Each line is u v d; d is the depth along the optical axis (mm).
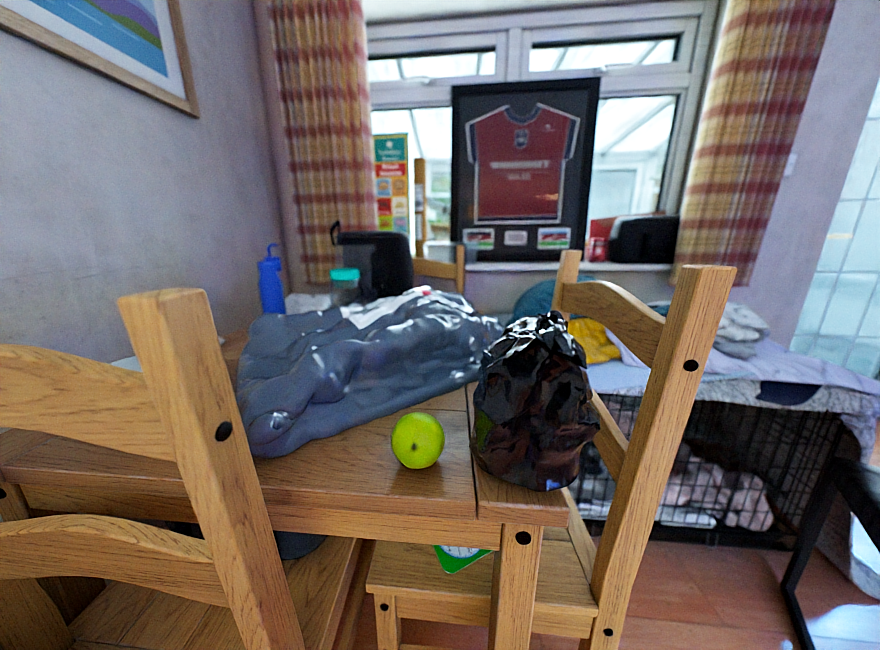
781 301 1290
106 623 426
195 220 933
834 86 1082
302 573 487
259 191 1243
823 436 851
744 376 763
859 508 600
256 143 1221
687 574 847
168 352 184
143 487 339
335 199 1253
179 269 880
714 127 1038
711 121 1045
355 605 595
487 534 339
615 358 853
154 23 787
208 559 279
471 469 342
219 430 219
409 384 508
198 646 401
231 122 1081
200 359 204
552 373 290
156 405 199
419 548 524
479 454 298
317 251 1324
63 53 599
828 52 1059
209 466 214
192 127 919
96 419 227
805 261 1241
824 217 1193
